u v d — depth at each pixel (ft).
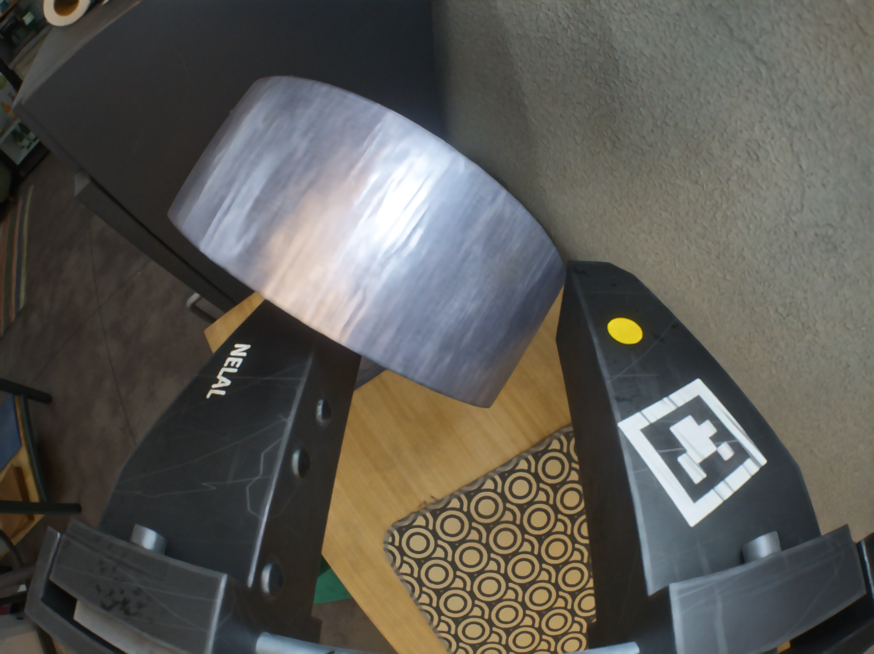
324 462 0.248
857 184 0.375
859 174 0.361
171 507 0.165
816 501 0.763
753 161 0.575
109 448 3.925
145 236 1.053
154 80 0.686
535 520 1.115
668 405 0.194
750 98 0.493
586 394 0.249
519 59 0.994
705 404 0.191
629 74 0.717
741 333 0.864
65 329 4.503
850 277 0.474
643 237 1.044
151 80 0.680
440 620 1.027
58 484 3.748
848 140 0.349
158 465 0.183
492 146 1.474
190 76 0.751
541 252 0.253
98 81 0.569
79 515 3.619
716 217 0.755
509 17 0.889
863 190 0.368
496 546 1.097
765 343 0.792
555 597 1.031
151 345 4.329
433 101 1.387
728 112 0.559
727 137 0.600
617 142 0.903
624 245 1.148
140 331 4.399
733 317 0.867
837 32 0.246
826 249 0.508
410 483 1.178
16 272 5.008
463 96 1.398
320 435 0.245
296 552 0.190
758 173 0.580
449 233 0.215
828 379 0.621
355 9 0.871
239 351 0.247
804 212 0.521
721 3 0.402
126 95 0.659
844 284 0.495
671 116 0.697
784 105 0.435
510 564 1.076
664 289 1.086
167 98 0.755
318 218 0.198
